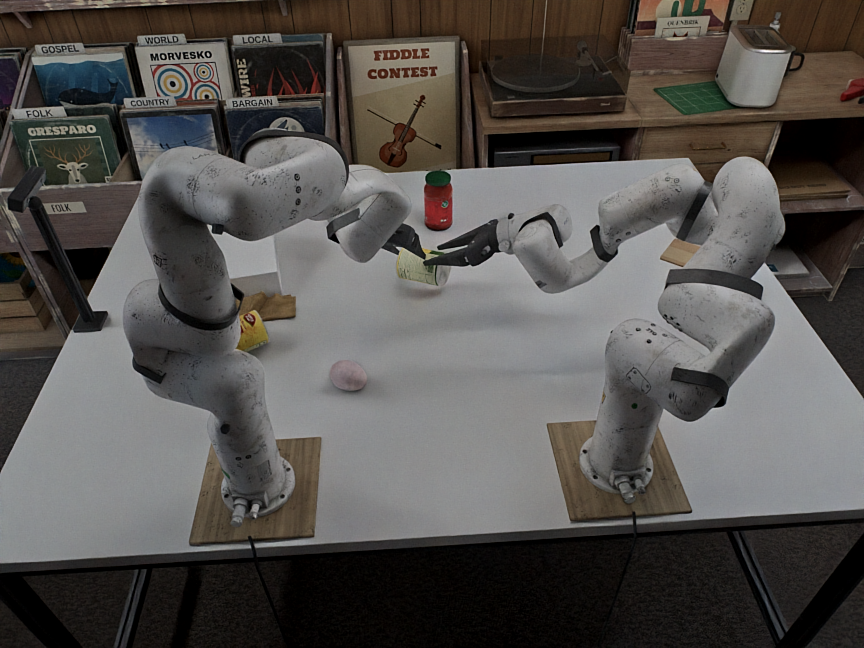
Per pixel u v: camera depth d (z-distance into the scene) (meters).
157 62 2.374
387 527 1.103
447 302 1.528
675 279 0.981
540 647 1.765
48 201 2.128
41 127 2.165
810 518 1.115
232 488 1.099
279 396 1.327
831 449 1.195
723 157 2.298
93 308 1.546
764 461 1.180
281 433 1.257
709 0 2.319
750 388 1.308
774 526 1.145
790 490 1.134
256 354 1.418
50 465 1.215
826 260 2.763
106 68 2.333
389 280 1.594
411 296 1.548
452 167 2.683
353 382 1.296
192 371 0.942
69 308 2.493
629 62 2.402
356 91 2.513
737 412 1.264
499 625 1.812
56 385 1.365
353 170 1.017
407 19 2.410
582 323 1.463
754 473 1.162
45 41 2.395
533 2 2.395
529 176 1.941
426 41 2.433
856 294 2.797
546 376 1.347
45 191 2.104
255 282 1.512
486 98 2.262
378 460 1.204
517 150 2.270
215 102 2.213
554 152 2.265
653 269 1.599
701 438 1.221
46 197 2.118
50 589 1.922
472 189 1.895
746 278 0.946
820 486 1.138
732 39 2.211
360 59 2.455
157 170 0.801
